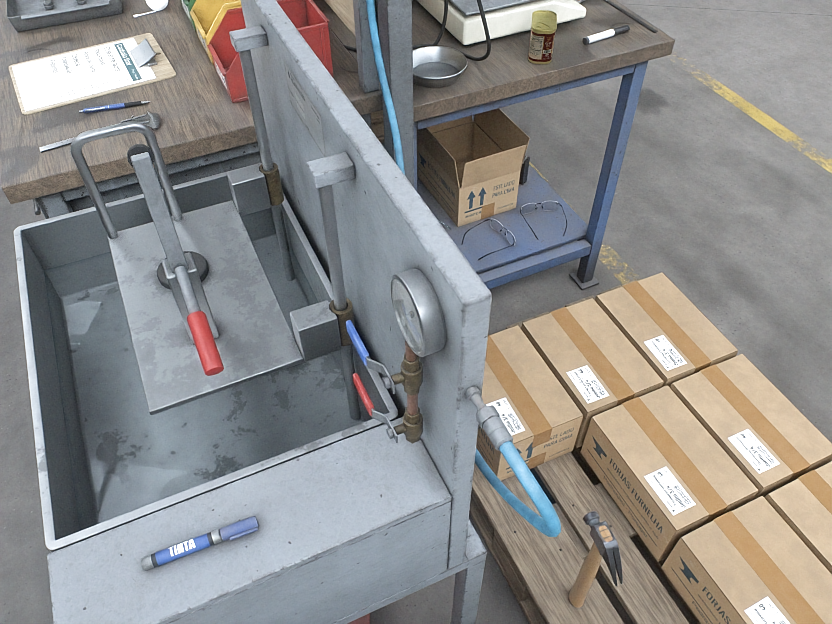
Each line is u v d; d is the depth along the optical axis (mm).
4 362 2133
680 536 1475
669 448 1560
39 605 1642
